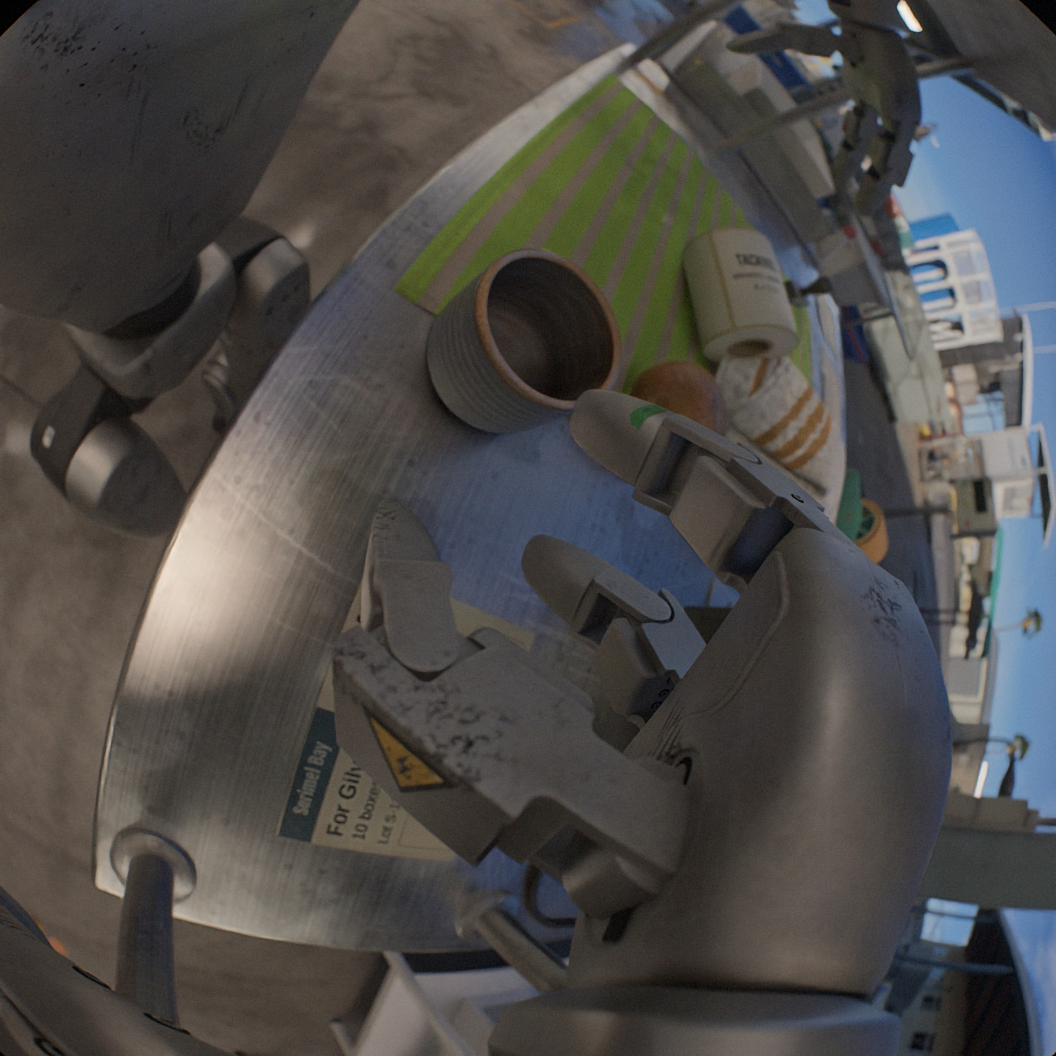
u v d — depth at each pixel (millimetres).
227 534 168
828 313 715
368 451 207
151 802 133
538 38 1492
